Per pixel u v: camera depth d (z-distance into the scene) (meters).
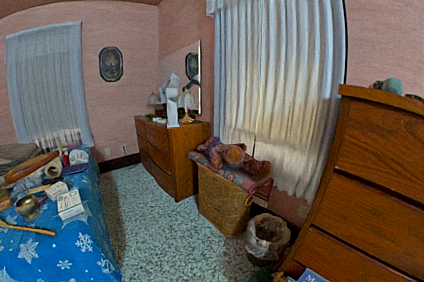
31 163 0.750
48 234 0.418
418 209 0.188
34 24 0.877
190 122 1.496
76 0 1.087
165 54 1.964
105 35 1.565
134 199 1.652
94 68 1.655
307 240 0.520
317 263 0.490
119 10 1.514
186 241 1.165
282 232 0.904
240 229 1.172
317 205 0.470
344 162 0.374
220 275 0.902
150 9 1.756
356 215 0.359
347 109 0.335
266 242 0.793
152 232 1.239
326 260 0.456
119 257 0.979
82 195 0.689
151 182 1.991
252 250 0.881
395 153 0.247
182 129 1.377
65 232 0.450
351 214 0.373
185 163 1.521
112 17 1.507
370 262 0.309
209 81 1.424
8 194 0.542
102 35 1.541
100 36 1.530
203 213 1.420
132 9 1.610
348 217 0.382
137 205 1.553
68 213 0.518
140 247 1.081
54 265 0.378
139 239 1.155
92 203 0.749
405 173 0.226
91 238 0.497
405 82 0.341
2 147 0.835
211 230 1.278
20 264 0.278
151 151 1.743
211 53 1.297
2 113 0.993
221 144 1.211
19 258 0.284
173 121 1.345
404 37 0.248
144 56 2.014
